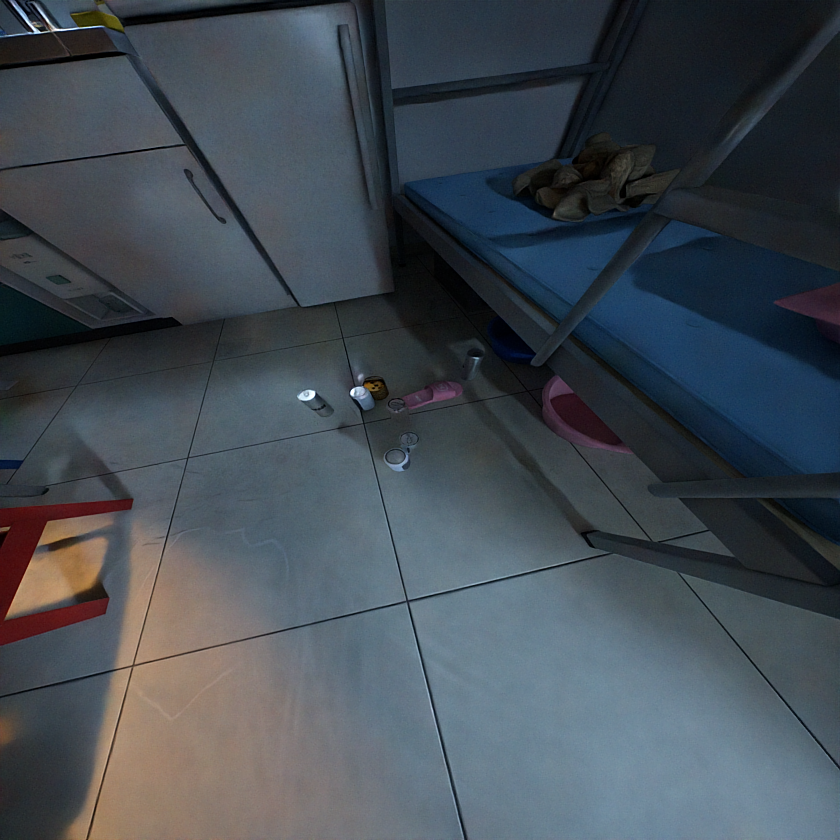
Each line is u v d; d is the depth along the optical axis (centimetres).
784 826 32.4
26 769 40.2
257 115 58.4
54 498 68.9
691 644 42.8
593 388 37.9
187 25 46.7
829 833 31.9
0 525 45.5
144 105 56.0
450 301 113.3
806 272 41.5
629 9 74.4
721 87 65.7
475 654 44.1
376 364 91.7
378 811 35.4
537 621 46.1
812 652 41.2
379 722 40.3
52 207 68.4
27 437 83.3
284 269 94.5
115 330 113.7
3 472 75.5
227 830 35.4
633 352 34.4
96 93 53.4
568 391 75.7
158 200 71.5
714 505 27.4
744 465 26.9
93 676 46.3
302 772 37.9
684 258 47.1
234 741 40.3
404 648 45.3
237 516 62.0
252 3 46.3
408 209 92.4
